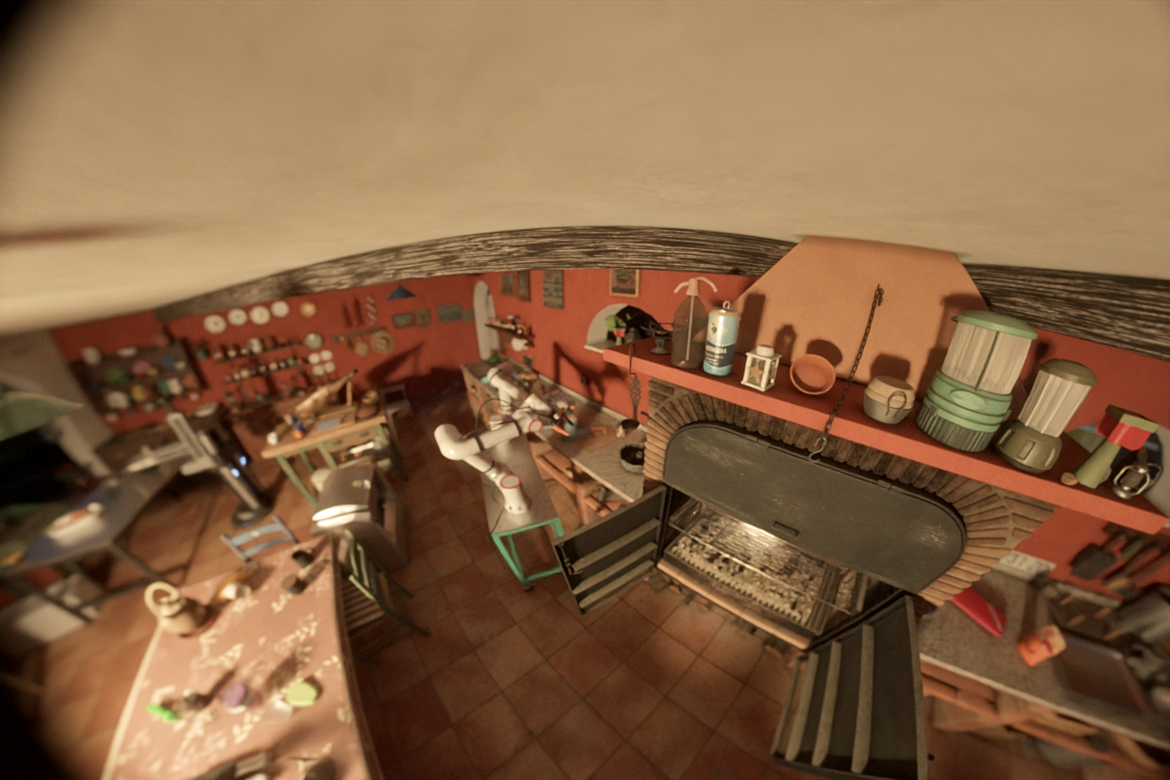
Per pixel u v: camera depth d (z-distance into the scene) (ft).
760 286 3.084
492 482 4.932
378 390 10.844
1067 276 0.950
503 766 1.372
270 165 0.474
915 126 0.461
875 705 0.979
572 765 1.546
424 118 0.569
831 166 0.917
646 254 3.422
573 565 2.943
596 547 3.196
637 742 1.952
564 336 8.267
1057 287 1.045
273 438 4.235
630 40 0.368
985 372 1.069
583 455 5.895
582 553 3.053
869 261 2.289
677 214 2.469
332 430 5.436
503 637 3.572
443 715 1.881
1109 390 1.071
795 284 2.821
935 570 1.438
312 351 8.041
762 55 0.376
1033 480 0.823
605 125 0.801
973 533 1.258
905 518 1.651
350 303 8.944
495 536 3.783
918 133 0.486
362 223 1.641
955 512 1.386
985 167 0.486
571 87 0.550
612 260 3.444
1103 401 1.128
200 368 4.358
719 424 2.877
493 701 2.329
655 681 3.006
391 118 0.513
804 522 2.366
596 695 2.710
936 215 1.075
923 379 1.963
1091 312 0.803
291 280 3.151
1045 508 0.867
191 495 3.347
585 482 6.114
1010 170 0.430
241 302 3.163
